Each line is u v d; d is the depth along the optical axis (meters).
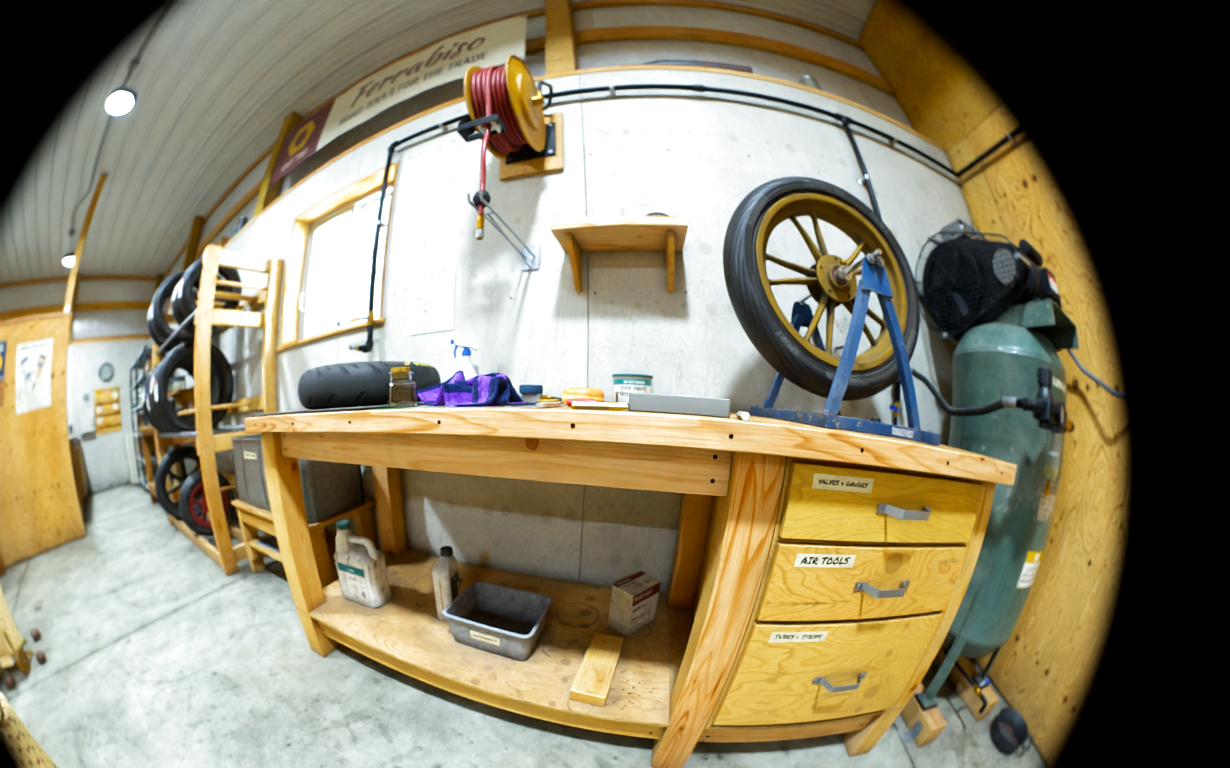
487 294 1.162
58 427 0.845
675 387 1.035
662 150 0.833
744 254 0.563
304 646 1.026
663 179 0.869
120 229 1.216
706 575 0.590
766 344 0.612
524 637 0.797
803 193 0.468
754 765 0.570
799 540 0.455
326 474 1.242
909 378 0.384
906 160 0.398
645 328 1.024
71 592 0.588
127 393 2.765
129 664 0.527
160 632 0.780
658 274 0.968
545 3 0.653
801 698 0.474
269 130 1.383
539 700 0.705
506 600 1.034
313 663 0.951
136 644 0.638
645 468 0.544
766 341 0.607
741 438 0.420
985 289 0.270
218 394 1.802
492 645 0.856
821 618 0.442
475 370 1.239
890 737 0.430
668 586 1.173
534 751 0.728
